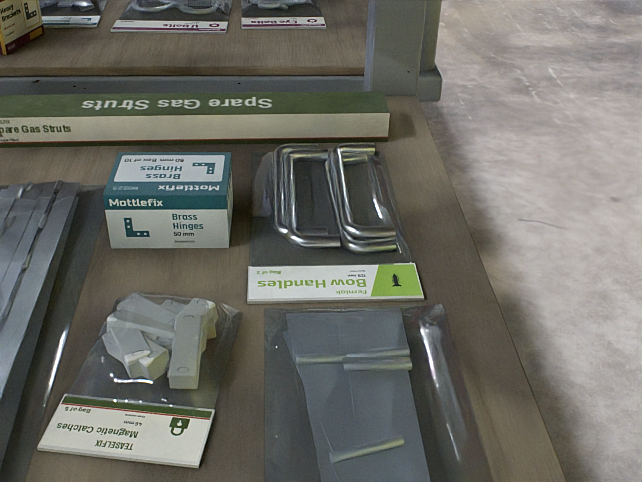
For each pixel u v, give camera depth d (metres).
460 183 1.076
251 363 0.461
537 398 0.743
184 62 0.893
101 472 0.393
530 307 0.857
